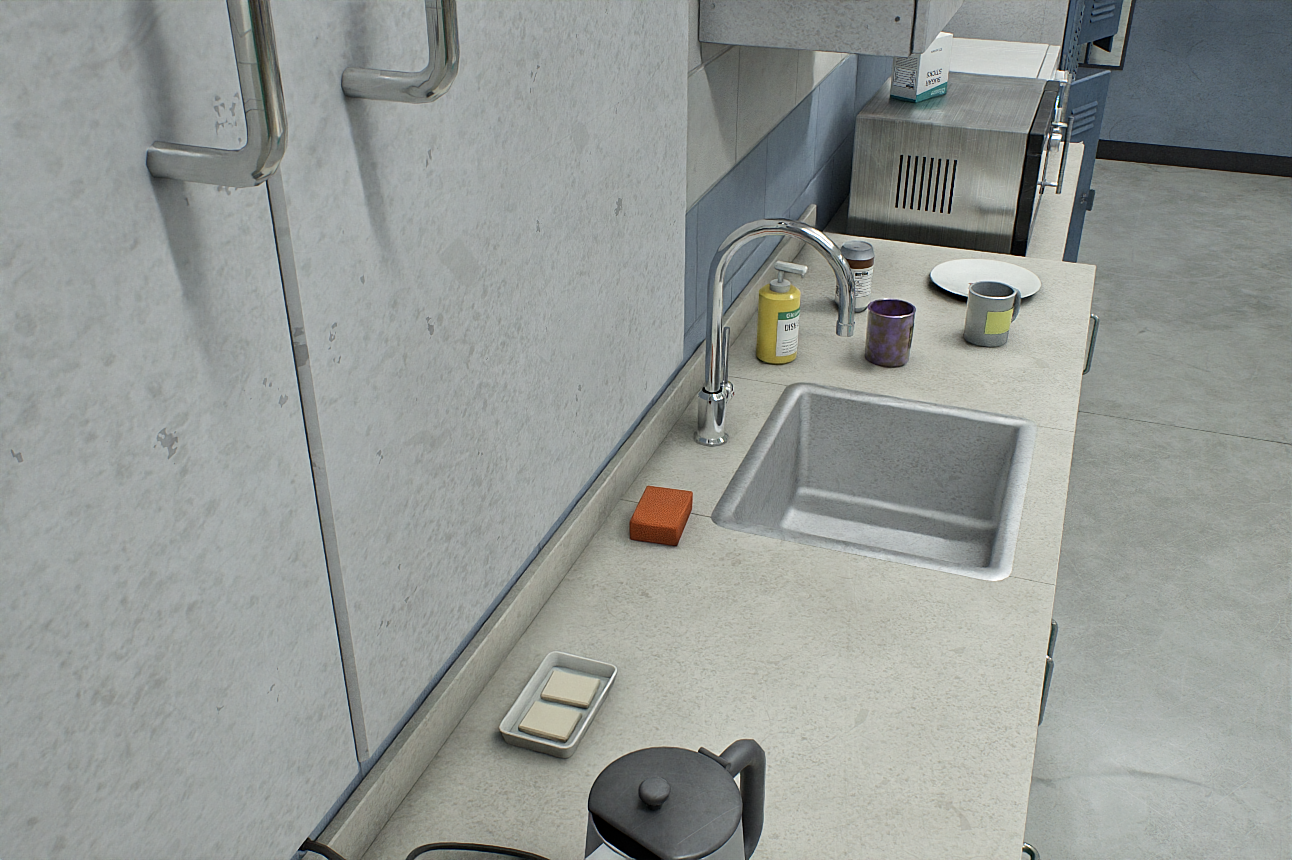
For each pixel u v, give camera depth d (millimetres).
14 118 276
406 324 458
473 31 469
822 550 1594
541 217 557
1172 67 5945
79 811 335
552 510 632
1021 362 2086
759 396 1974
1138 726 2613
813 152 2594
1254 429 3760
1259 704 2675
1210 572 3104
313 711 442
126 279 318
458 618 546
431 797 1217
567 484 646
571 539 1540
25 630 305
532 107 529
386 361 449
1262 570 3112
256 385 378
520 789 1226
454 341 497
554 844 1165
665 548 1597
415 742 1215
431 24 373
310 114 380
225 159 310
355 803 1130
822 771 1249
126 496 331
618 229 654
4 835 310
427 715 1234
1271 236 5258
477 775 1243
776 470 1896
